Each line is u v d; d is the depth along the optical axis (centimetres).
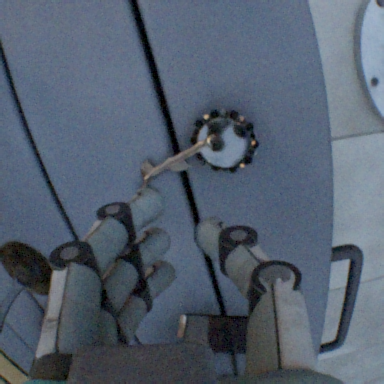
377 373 138.1
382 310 104.8
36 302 32.2
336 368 131.5
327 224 22.0
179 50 17.2
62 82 18.8
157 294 13.3
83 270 8.1
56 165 22.0
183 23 16.3
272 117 18.6
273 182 20.8
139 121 19.7
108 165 21.6
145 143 20.4
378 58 56.4
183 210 22.7
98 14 16.3
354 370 133.7
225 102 18.5
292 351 6.5
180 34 16.7
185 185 22.6
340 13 56.6
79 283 7.5
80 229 24.8
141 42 17.4
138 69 18.0
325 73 65.1
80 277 7.7
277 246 23.5
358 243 88.4
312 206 21.4
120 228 10.5
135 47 17.3
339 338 31.1
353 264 25.1
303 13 15.0
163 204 12.5
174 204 22.6
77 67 18.2
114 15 16.3
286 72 17.0
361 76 61.6
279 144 19.4
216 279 26.5
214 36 16.5
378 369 134.9
